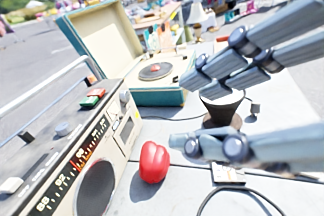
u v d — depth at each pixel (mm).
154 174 356
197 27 3122
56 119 348
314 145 62
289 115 465
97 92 375
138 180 405
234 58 116
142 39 4430
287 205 308
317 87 1596
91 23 633
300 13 84
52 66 4274
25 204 217
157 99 599
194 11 2967
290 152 68
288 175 96
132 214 349
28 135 299
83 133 307
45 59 5043
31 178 237
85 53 559
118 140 411
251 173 364
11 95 3187
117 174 404
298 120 447
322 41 97
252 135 78
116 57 728
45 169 244
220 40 1006
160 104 611
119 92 431
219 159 98
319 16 84
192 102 606
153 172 355
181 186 371
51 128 325
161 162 361
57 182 255
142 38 4417
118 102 423
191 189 361
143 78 620
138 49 854
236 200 328
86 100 355
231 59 116
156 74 619
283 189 329
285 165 91
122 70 751
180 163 416
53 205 249
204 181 369
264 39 102
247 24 3536
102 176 351
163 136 502
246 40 107
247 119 484
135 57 855
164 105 609
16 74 4301
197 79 146
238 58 115
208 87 163
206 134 104
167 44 1000
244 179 345
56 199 253
